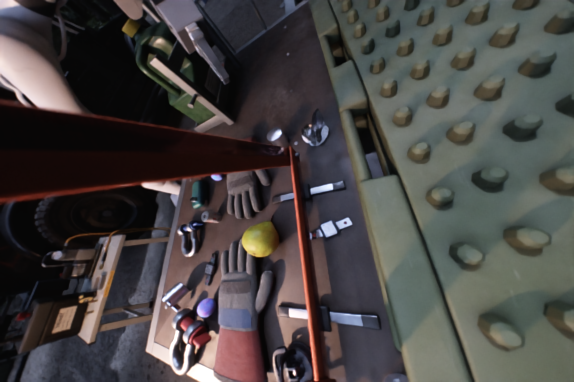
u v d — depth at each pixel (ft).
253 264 0.997
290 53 1.698
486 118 0.517
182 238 1.430
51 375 6.372
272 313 0.910
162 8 0.755
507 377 0.346
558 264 0.363
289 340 0.824
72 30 5.504
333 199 0.957
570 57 0.462
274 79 1.678
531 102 0.475
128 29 1.282
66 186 0.203
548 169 0.417
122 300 5.427
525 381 0.333
